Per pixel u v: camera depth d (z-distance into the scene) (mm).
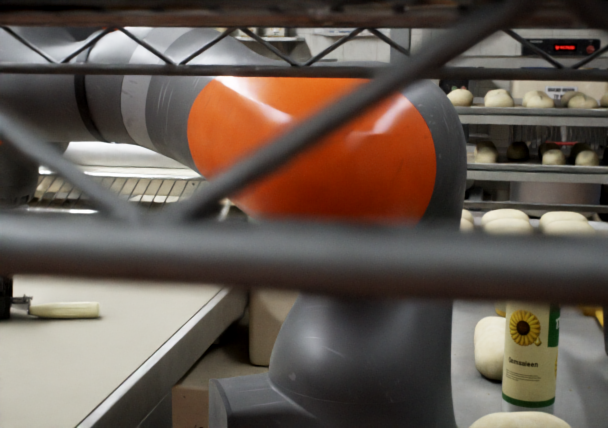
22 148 100
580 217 2244
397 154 753
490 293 93
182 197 100
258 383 878
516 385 1167
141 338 1427
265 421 835
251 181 98
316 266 95
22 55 971
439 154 797
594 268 90
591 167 2506
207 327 1552
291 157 97
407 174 762
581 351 1441
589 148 2733
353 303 858
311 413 832
